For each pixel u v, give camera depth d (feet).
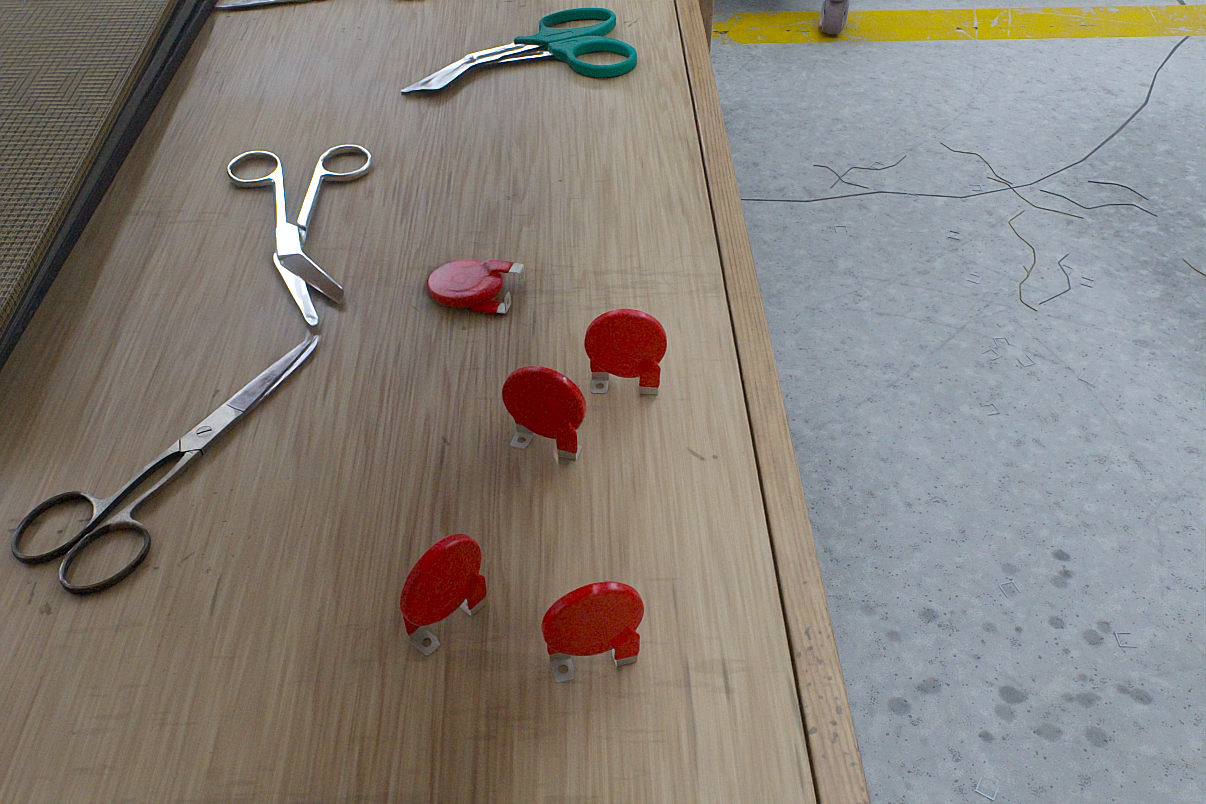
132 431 1.741
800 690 1.407
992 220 3.037
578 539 1.580
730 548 1.567
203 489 1.653
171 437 1.731
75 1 2.583
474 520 1.607
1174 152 3.282
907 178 3.190
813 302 2.784
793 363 2.619
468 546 1.398
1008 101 3.505
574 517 1.610
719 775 1.321
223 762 1.336
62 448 1.715
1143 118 3.424
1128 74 3.627
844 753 1.341
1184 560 2.195
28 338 1.904
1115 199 3.107
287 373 1.824
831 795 1.303
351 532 1.592
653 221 2.147
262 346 1.886
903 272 2.871
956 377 2.581
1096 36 3.823
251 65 2.613
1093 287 2.822
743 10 3.987
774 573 1.537
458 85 2.540
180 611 1.495
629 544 1.573
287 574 1.538
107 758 1.341
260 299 1.978
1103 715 1.950
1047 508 2.293
